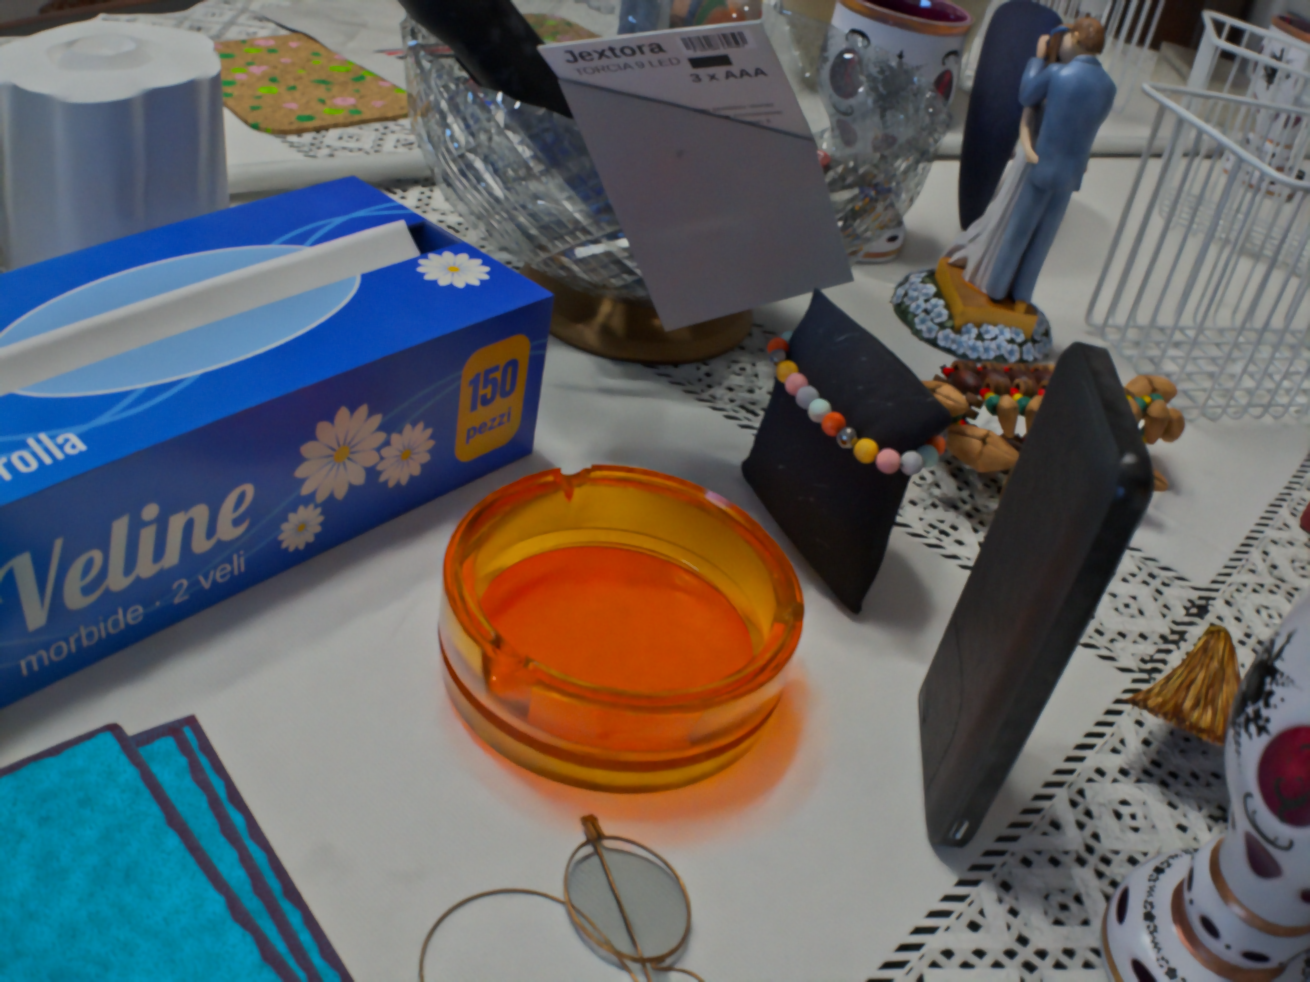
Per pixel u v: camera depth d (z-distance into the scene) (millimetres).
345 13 871
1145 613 461
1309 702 250
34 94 421
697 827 346
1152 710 374
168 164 458
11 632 320
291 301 402
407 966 294
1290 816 257
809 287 460
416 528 429
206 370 362
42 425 327
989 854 355
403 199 639
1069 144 541
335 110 716
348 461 397
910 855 349
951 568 464
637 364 543
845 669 409
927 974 316
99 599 341
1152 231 807
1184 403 609
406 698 366
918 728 392
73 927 272
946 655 369
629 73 392
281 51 789
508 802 341
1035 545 307
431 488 439
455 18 477
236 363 368
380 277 425
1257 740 265
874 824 357
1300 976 306
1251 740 267
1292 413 621
